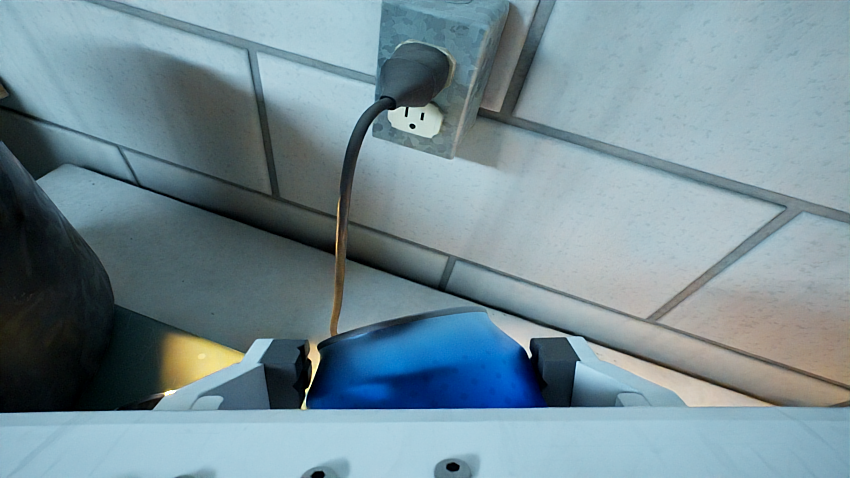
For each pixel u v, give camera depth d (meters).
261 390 0.131
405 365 0.120
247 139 0.470
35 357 0.285
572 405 0.134
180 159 0.541
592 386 0.126
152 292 0.502
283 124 0.434
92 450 0.086
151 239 0.546
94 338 0.343
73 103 0.524
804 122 0.279
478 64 0.263
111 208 0.570
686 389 0.496
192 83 0.433
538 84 0.317
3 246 0.253
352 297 0.525
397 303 0.527
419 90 0.249
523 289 0.512
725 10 0.248
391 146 0.409
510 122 0.354
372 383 0.119
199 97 0.445
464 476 0.078
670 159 0.327
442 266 0.532
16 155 0.678
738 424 0.091
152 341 0.390
